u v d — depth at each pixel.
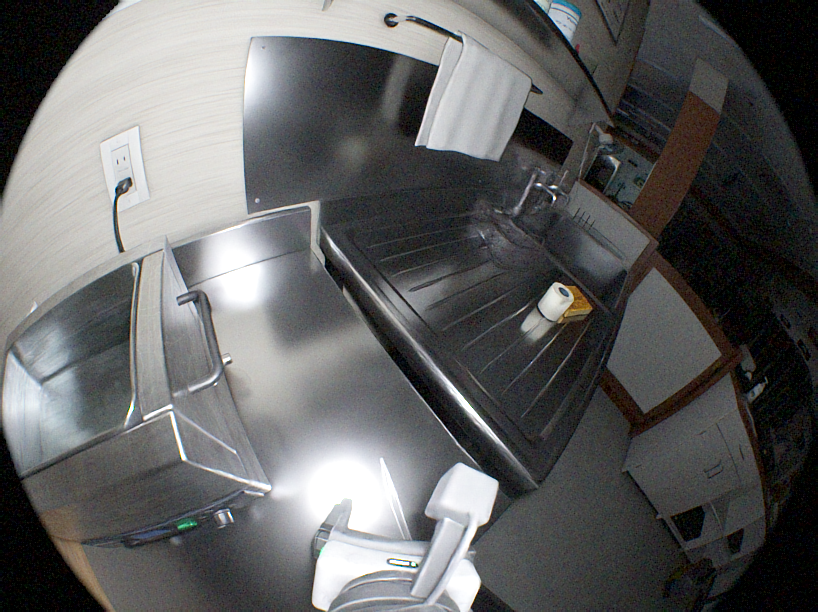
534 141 0.726
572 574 0.688
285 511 0.210
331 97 0.315
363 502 0.242
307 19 0.183
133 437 0.068
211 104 0.208
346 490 0.247
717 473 0.492
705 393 0.821
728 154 1.421
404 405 0.338
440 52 0.336
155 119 0.158
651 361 1.195
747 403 0.439
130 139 0.143
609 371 1.472
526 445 0.293
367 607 0.063
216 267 0.382
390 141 0.452
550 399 0.359
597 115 0.644
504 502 0.270
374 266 0.455
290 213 0.419
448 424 1.007
